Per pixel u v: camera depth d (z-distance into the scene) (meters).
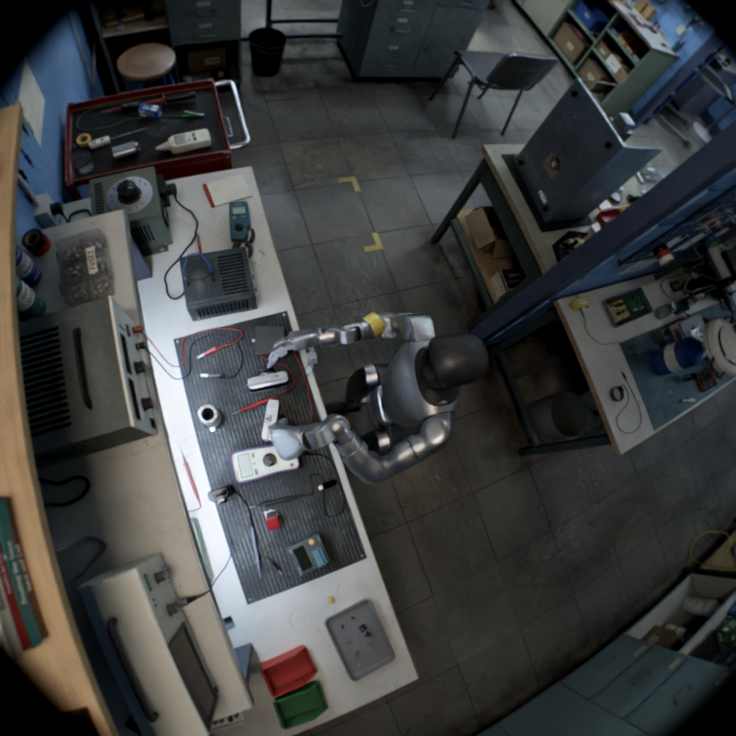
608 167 1.349
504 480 2.166
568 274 1.418
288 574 1.040
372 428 2.057
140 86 1.681
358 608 1.060
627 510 2.327
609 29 3.004
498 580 1.999
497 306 2.037
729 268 1.503
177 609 0.622
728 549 2.324
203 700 0.568
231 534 1.033
